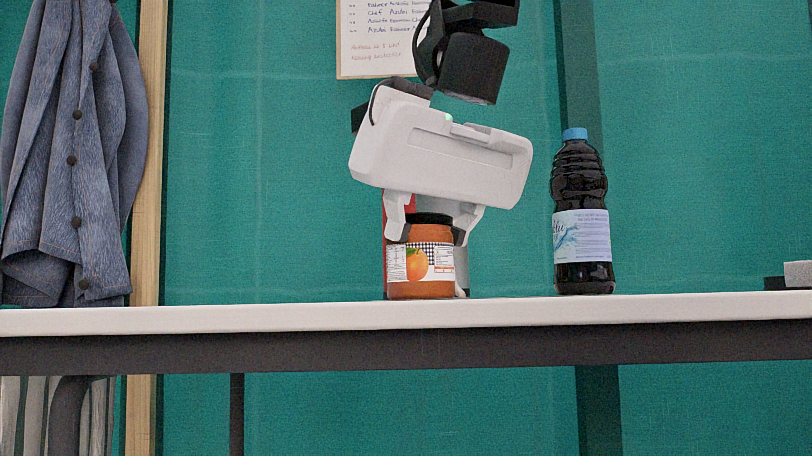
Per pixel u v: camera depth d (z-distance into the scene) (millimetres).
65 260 1030
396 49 1213
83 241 967
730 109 1239
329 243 1270
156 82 1139
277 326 458
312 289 1257
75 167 975
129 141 1097
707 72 1248
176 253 1243
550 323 452
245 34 1305
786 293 448
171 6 1298
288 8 1325
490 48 502
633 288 1220
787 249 1210
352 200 1268
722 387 1170
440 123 499
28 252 1002
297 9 1329
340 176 1284
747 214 1216
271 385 1223
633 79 1274
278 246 1258
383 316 456
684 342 482
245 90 1290
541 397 1192
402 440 1167
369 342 491
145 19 1156
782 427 1164
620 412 1090
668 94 1251
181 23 1304
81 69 1018
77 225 963
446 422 1174
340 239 1266
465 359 487
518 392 1188
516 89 1276
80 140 990
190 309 462
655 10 1279
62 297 1051
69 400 510
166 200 1244
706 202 1215
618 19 1301
